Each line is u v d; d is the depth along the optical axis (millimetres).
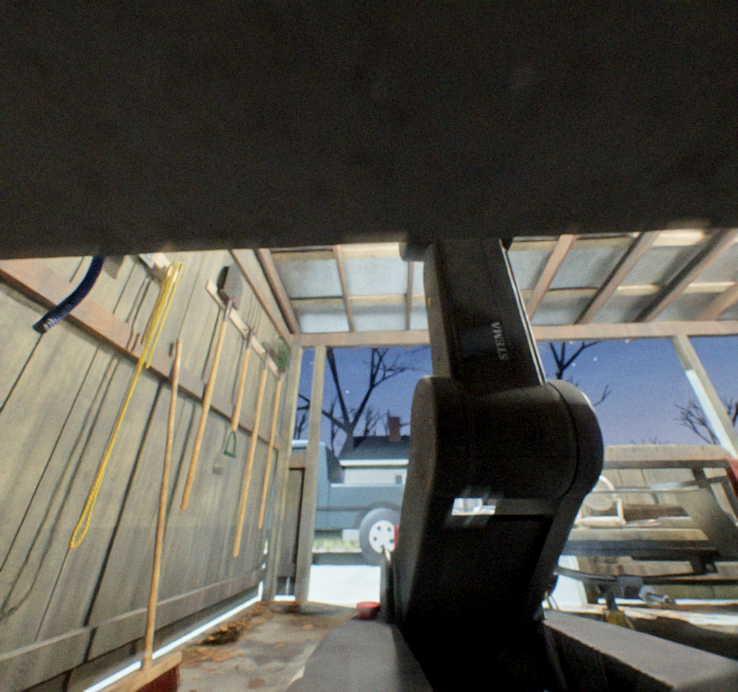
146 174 233
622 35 167
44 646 960
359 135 210
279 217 266
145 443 1432
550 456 378
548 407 398
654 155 222
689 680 124
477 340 459
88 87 186
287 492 2918
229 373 2203
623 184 241
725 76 182
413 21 162
